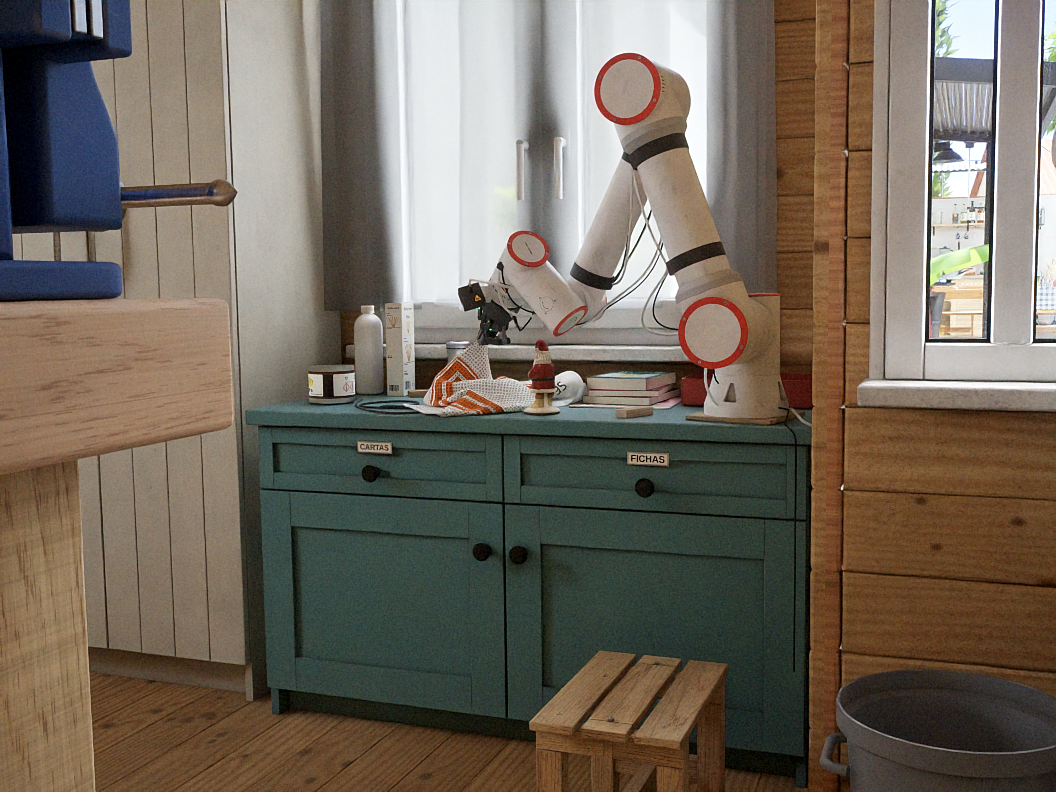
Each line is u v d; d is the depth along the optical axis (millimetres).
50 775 401
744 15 2254
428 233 2650
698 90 2364
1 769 380
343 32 2569
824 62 1581
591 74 2343
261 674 2494
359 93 2603
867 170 1575
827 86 1583
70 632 408
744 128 2282
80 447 362
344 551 2281
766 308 1981
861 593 1632
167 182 2395
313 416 2249
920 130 1515
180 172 2382
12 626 383
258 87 2436
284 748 2215
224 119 2333
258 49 2433
